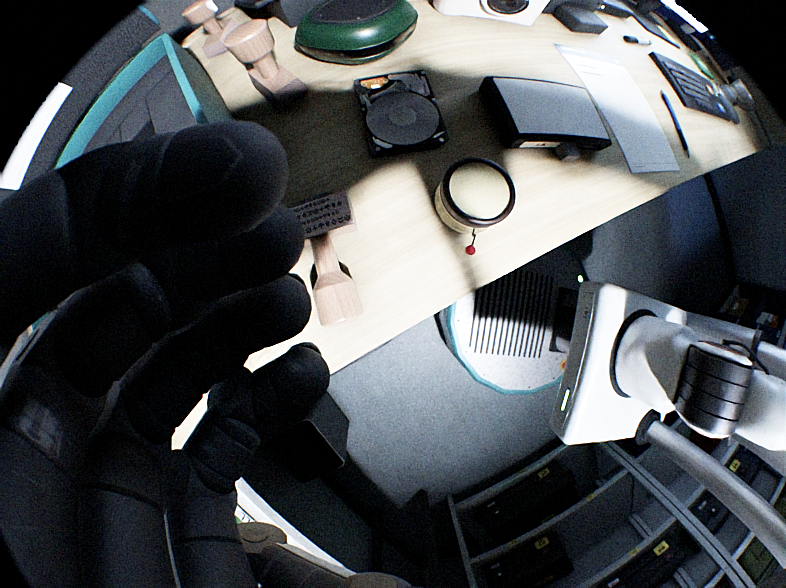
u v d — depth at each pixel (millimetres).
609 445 1088
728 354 172
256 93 157
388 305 231
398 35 119
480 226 183
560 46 140
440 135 184
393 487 1407
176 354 53
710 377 192
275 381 76
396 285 227
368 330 236
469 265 225
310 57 148
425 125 181
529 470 1295
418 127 181
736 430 162
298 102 168
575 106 155
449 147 194
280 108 163
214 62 125
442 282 228
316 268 198
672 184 199
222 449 66
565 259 863
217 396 74
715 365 185
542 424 1356
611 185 204
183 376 54
